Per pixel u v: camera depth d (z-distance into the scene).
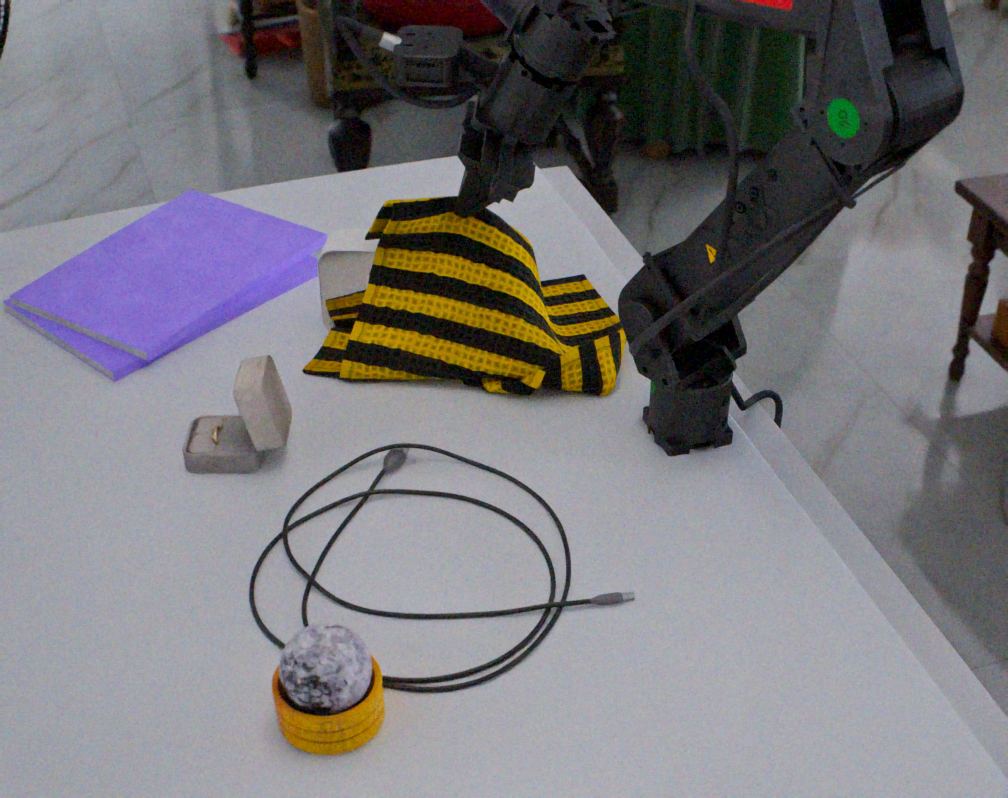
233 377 1.121
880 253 3.214
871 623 0.975
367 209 1.336
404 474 1.048
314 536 0.991
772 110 3.330
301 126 3.472
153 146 3.351
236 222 1.266
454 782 0.844
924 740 0.901
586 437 1.099
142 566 0.954
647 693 0.910
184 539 0.977
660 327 0.901
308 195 1.349
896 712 0.917
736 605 0.976
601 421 1.116
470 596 0.960
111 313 1.143
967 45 4.259
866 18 0.777
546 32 0.969
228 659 0.899
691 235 0.973
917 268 3.179
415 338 1.117
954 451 2.681
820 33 0.795
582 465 1.073
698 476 1.076
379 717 0.861
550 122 1.033
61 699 0.860
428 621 0.940
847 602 0.988
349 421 1.090
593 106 2.916
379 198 1.353
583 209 1.372
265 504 1.011
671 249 1.012
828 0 0.777
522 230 1.326
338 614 0.937
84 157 3.293
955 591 2.392
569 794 0.845
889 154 0.834
